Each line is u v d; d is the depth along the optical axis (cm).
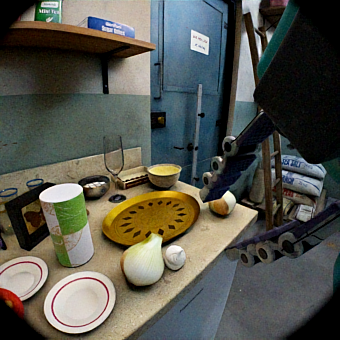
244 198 216.8
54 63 57.3
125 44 55.7
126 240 42.7
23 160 58.4
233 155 13.0
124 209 55.3
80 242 34.2
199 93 120.5
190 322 46.0
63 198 30.7
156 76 100.0
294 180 197.6
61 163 66.7
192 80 120.8
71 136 68.2
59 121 63.8
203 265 36.7
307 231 8.5
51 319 23.1
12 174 55.8
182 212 54.4
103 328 24.3
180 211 54.8
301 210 175.6
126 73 77.2
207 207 57.9
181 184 74.0
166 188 69.4
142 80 83.7
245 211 55.9
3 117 51.1
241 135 11.9
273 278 127.0
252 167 222.0
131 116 84.7
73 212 31.7
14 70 49.6
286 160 219.8
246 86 158.9
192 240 43.8
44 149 62.5
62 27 40.8
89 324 23.5
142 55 80.1
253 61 134.0
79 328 22.6
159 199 61.4
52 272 33.3
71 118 66.5
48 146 63.2
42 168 62.3
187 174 144.1
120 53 66.6
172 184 67.0
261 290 118.2
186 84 117.7
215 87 141.2
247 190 230.6
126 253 31.1
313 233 8.1
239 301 111.5
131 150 87.8
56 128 63.6
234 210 56.4
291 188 200.6
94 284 30.6
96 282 30.9
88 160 74.0
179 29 101.7
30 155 59.7
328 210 7.3
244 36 137.3
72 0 54.0
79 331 22.0
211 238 44.5
